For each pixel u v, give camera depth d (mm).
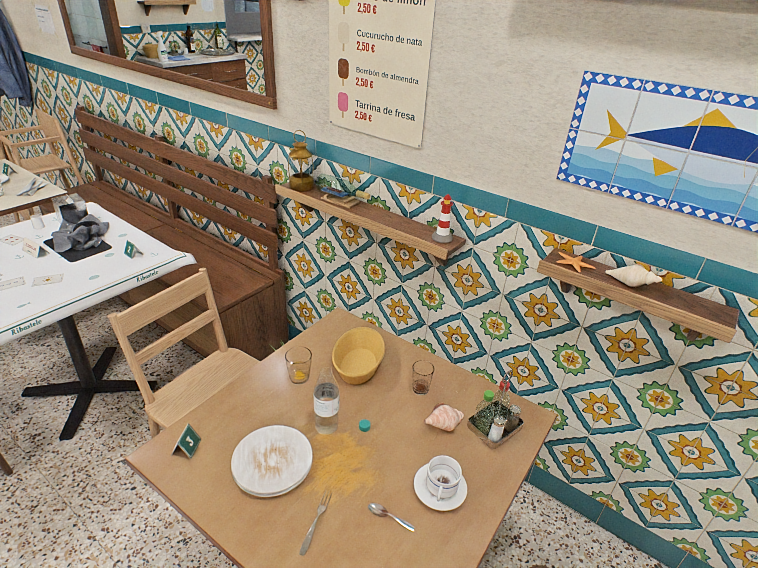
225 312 2191
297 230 2255
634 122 1243
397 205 1833
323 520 1062
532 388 1798
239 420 1279
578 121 1323
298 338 1572
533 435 1290
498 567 1718
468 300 1812
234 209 2392
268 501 1092
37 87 3335
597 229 1417
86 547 1700
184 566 1664
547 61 1315
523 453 1240
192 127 2427
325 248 2188
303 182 1957
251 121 2141
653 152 1244
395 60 1585
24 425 2117
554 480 1916
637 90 1210
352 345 1527
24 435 2074
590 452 1756
